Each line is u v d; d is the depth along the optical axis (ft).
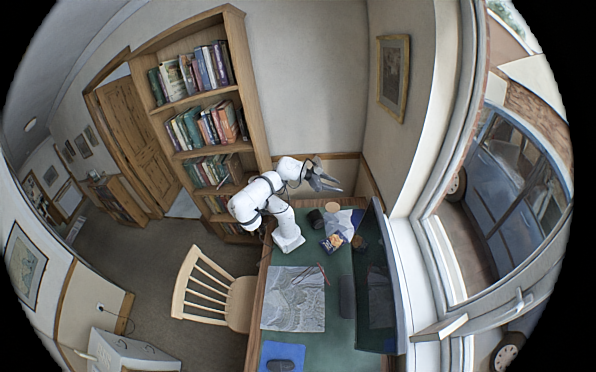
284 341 1.794
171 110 3.323
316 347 1.672
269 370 1.405
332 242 2.759
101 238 6.358
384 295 1.173
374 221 1.697
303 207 3.641
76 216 8.208
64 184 7.415
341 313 1.968
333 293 2.258
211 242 6.017
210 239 6.124
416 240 2.137
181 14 2.004
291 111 3.472
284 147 4.087
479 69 0.676
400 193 2.138
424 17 0.799
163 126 3.122
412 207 2.313
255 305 2.256
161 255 5.645
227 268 5.185
